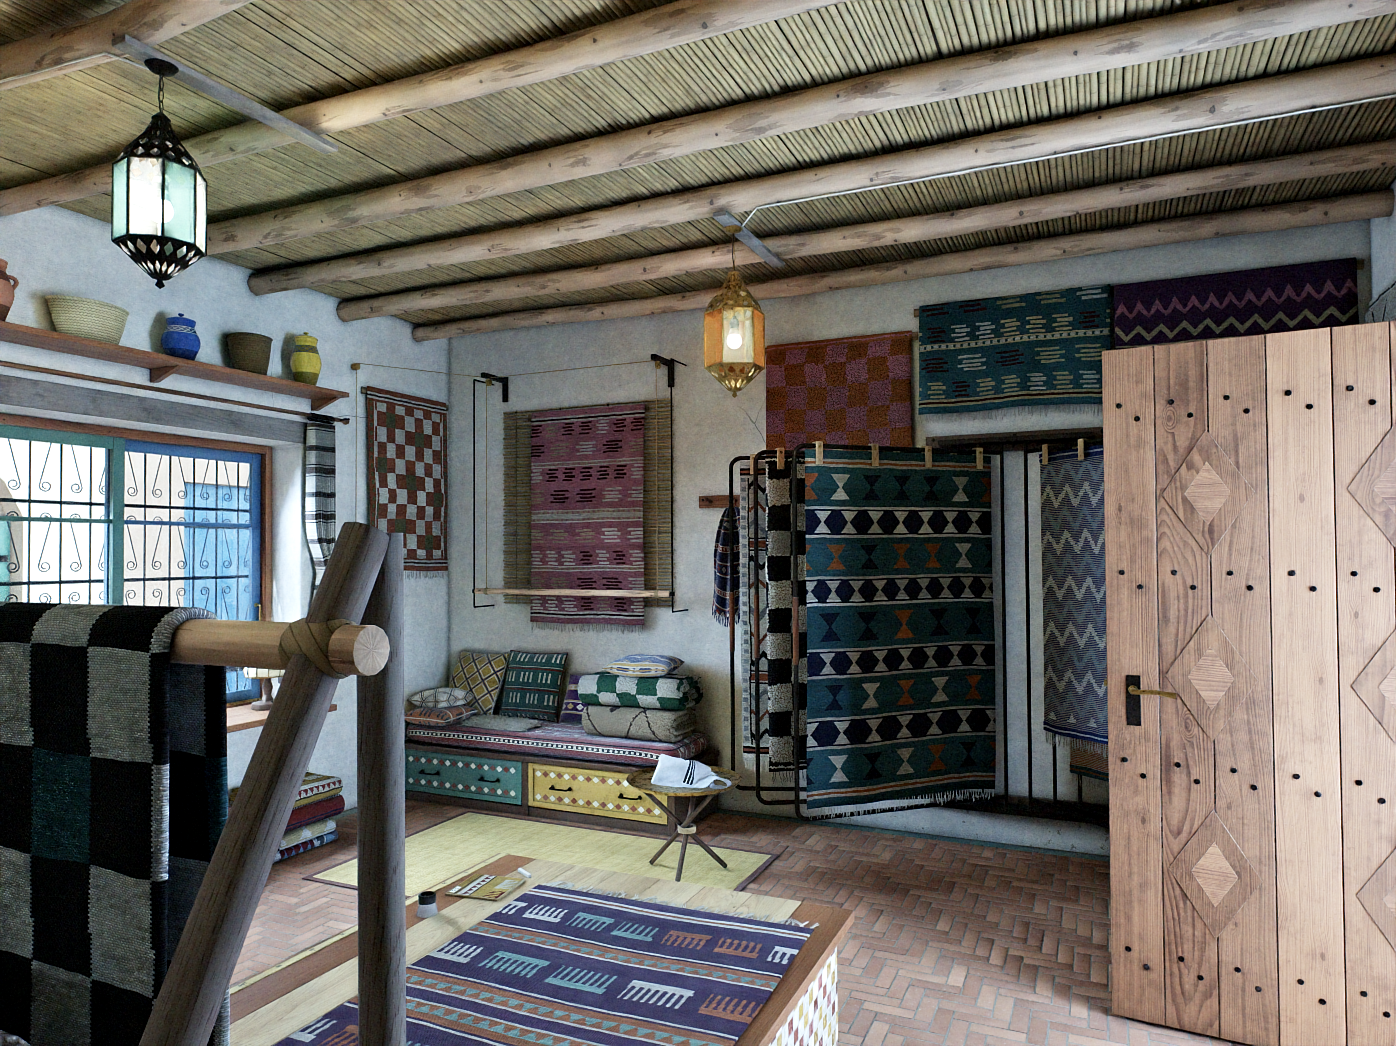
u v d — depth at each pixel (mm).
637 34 2393
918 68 2676
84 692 774
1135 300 4278
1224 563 2689
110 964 752
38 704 800
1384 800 2489
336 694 5102
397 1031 744
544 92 2862
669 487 5318
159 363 4009
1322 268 3971
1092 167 3453
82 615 793
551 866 2875
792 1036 2137
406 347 5656
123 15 2283
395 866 745
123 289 4028
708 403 5223
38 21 2464
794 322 5014
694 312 5271
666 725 4767
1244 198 3773
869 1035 2724
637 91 2862
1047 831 4424
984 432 4582
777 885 3954
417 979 2106
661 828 4674
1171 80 2819
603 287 4972
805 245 4011
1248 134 3182
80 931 770
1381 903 2489
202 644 731
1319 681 2569
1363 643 2521
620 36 2414
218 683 783
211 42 2572
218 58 2647
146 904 734
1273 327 4040
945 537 4300
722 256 4174
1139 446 2807
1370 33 2564
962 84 2637
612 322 5499
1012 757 4498
